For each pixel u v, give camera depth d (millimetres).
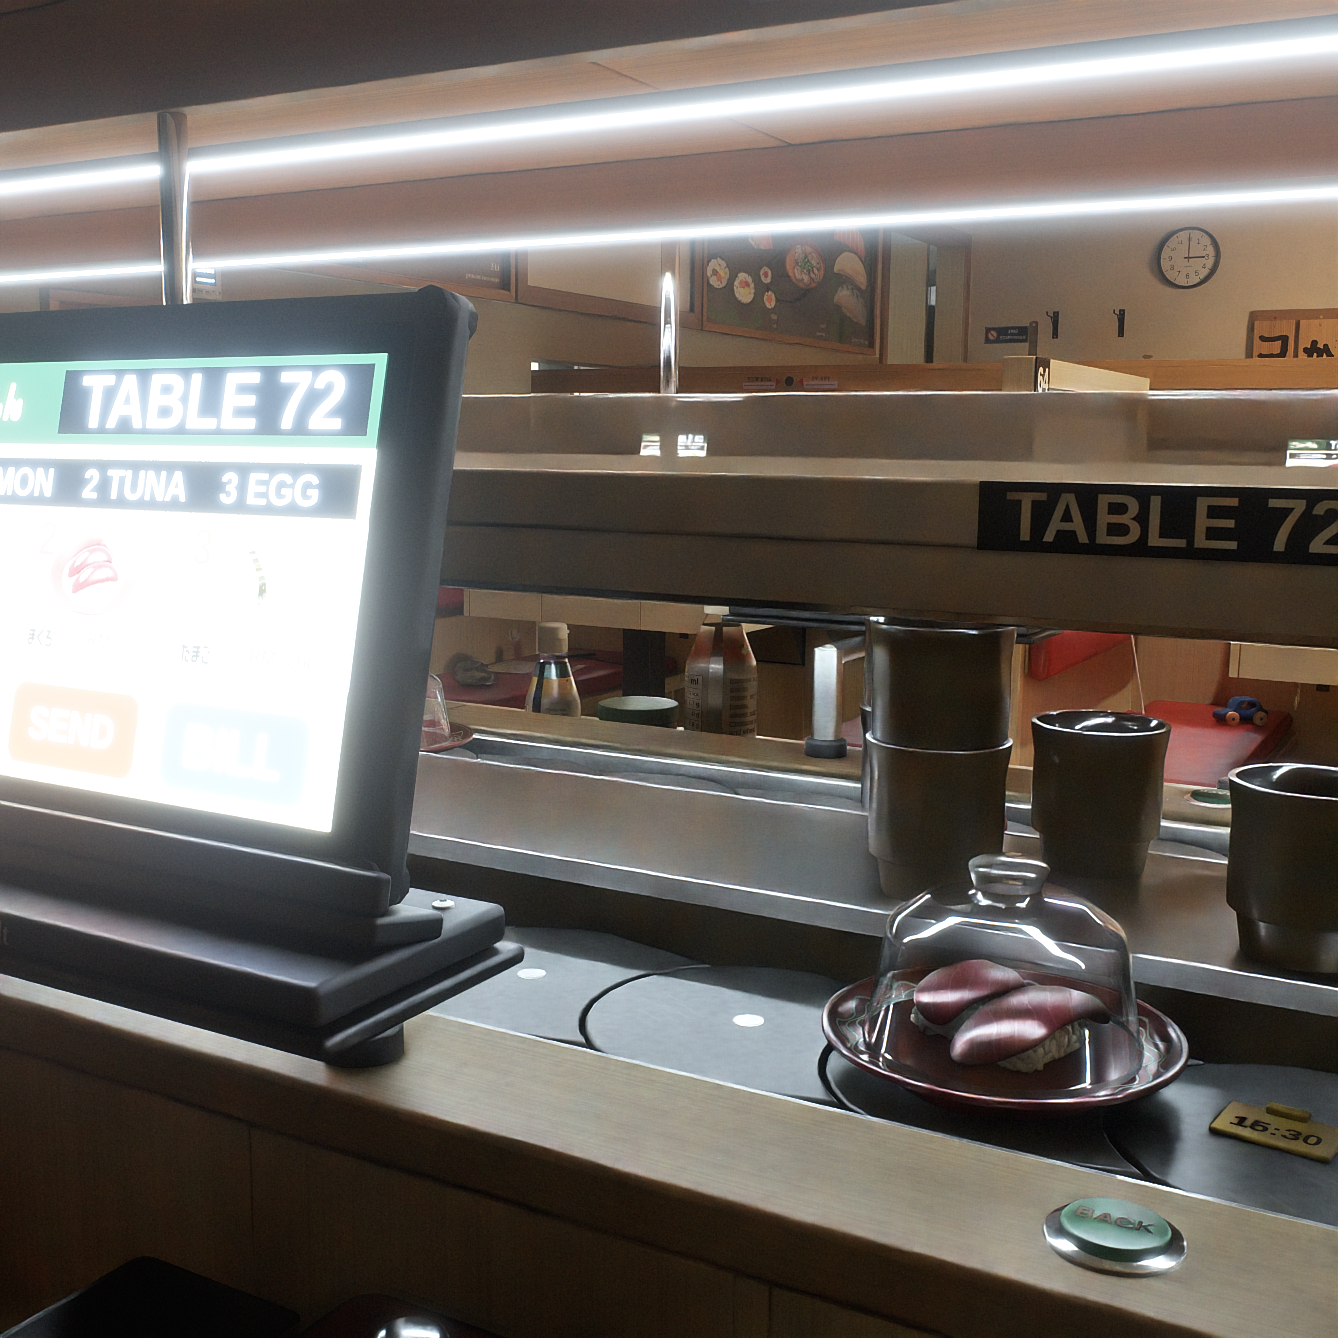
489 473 579
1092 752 794
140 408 475
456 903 457
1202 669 3859
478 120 704
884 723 758
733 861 838
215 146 785
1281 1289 446
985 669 739
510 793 994
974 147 1003
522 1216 538
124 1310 582
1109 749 791
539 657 4509
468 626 4416
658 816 937
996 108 943
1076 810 803
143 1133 634
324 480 436
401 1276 571
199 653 453
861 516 507
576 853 851
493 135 716
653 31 577
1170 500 457
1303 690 3746
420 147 1090
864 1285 474
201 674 452
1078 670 3459
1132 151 954
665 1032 677
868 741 771
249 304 460
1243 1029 669
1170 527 458
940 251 8017
